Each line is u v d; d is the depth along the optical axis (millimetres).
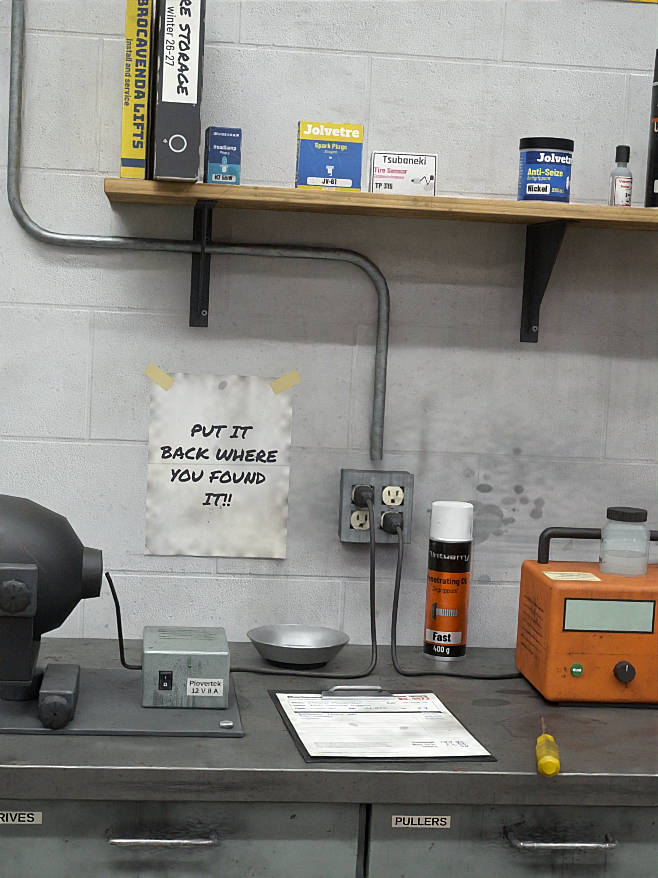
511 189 2399
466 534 2337
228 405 2382
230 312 2370
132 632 2403
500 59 2377
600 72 2396
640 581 2136
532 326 2405
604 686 2112
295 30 2339
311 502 2413
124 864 1823
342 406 2404
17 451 2356
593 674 2109
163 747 1841
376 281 2371
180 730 1887
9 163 2295
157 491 2383
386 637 2448
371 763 1819
